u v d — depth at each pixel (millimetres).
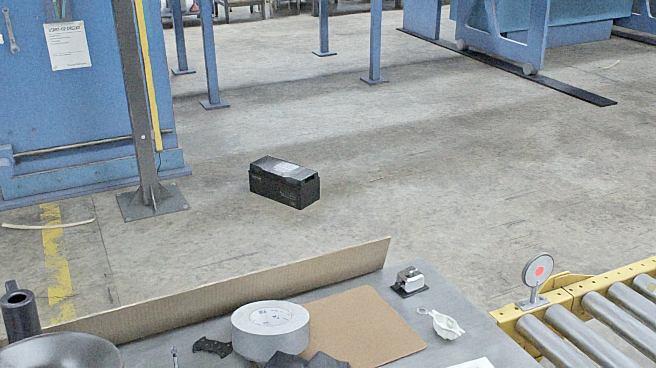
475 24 6422
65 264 2965
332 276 1340
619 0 6721
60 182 3593
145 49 3154
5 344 1056
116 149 3676
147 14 3441
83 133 3555
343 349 1160
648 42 6751
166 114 3721
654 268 1407
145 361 1140
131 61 3124
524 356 1143
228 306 1253
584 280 1364
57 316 2611
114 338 1168
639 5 6832
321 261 1285
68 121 3493
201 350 1165
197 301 1199
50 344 751
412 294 1311
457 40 6558
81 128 3539
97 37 3379
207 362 1136
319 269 1301
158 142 3384
